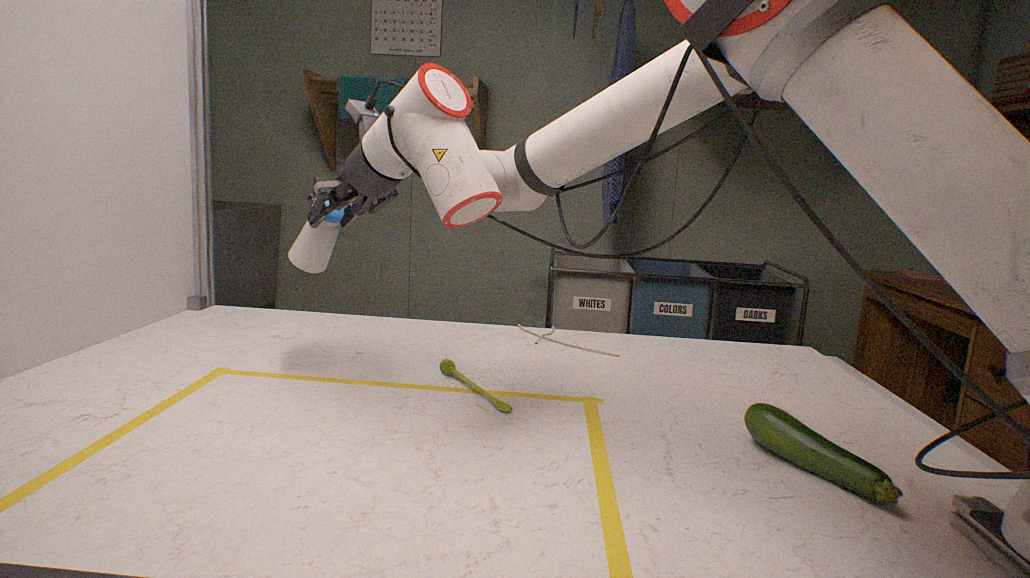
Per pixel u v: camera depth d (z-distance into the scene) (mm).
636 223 2560
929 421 922
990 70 2287
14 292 890
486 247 2625
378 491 635
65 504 581
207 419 784
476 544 555
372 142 813
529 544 559
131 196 1125
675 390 988
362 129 868
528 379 1002
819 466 706
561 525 592
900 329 2211
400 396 898
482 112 2390
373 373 990
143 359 996
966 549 588
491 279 2646
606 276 2010
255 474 655
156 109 1178
